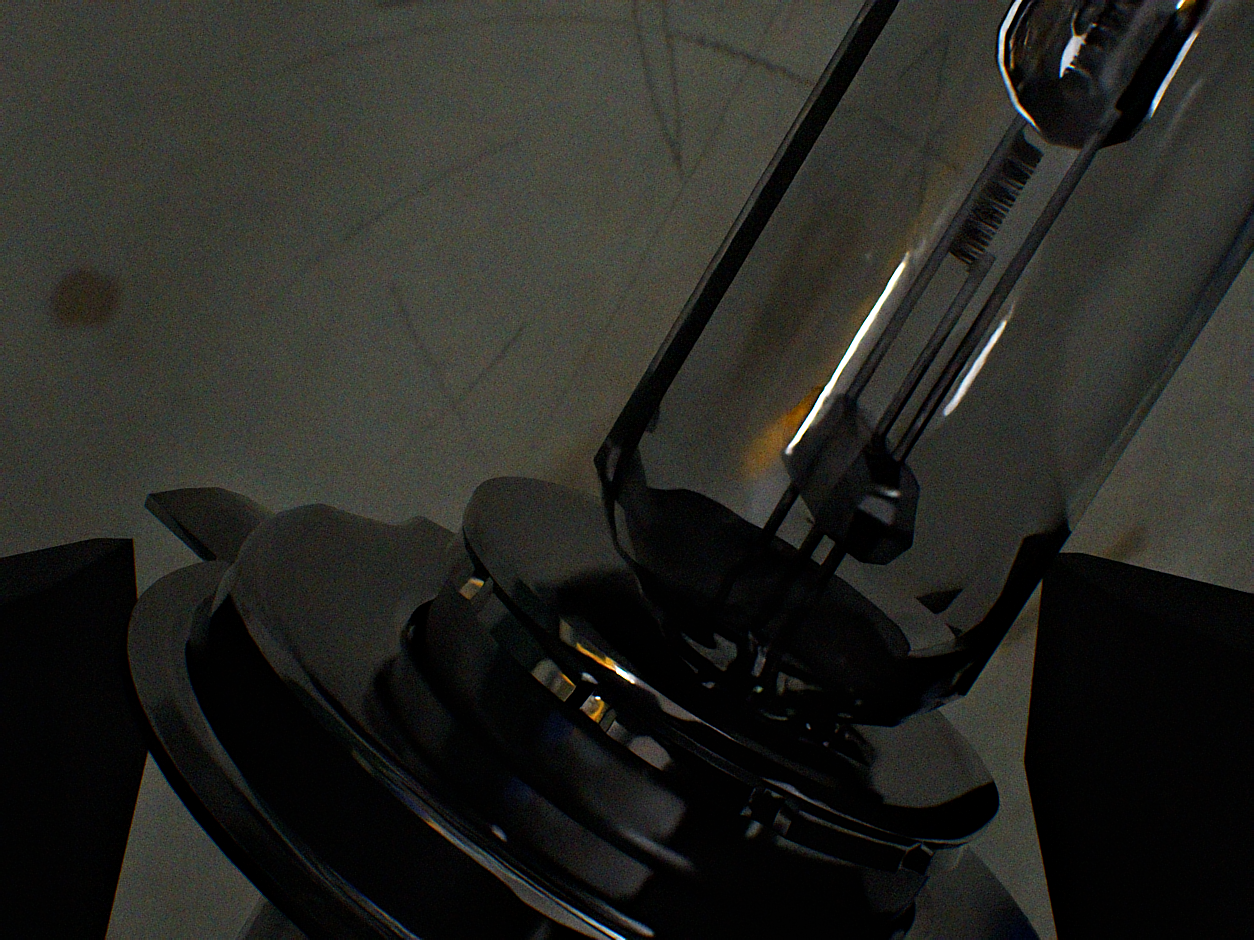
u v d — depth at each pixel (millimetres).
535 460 182
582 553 97
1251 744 75
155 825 175
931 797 93
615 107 172
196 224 156
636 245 179
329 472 171
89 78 148
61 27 145
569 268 176
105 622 95
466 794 84
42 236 150
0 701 81
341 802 84
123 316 156
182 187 155
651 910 84
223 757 88
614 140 174
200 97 153
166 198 154
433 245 168
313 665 87
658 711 87
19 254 150
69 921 90
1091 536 226
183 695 91
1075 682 94
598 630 89
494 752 90
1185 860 81
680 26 173
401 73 161
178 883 179
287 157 158
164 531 165
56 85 147
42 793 86
